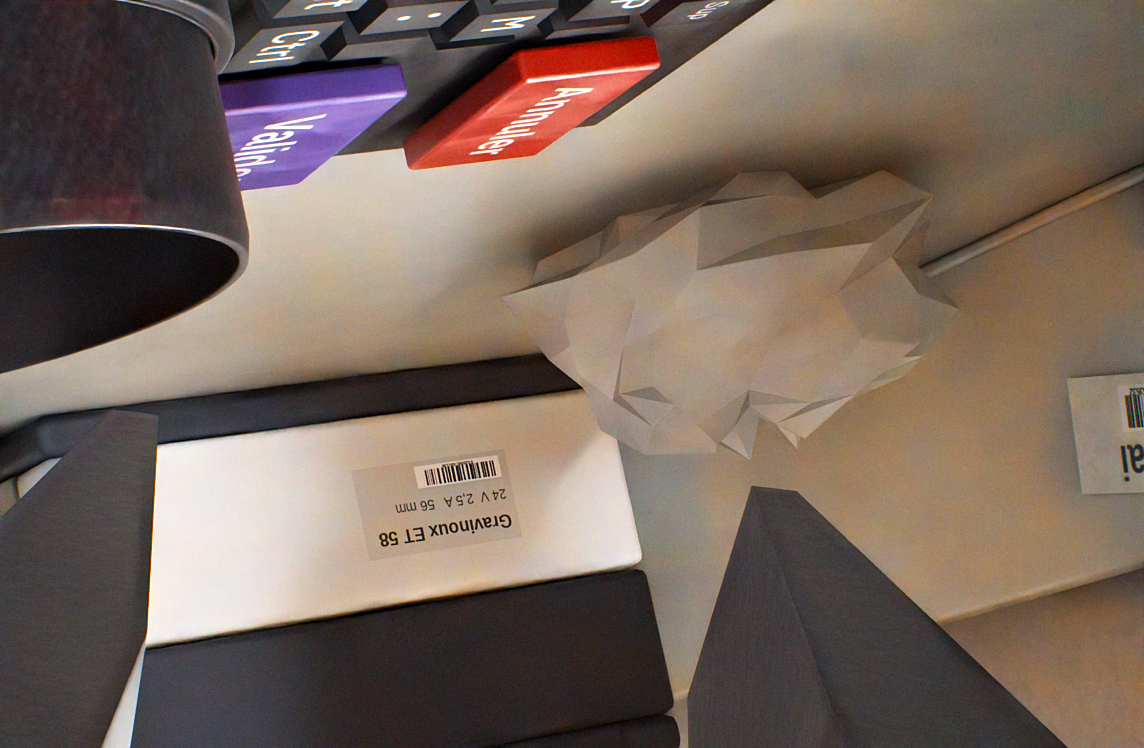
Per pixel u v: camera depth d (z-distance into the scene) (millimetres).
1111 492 923
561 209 782
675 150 742
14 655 90
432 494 966
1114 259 911
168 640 919
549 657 973
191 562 925
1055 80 755
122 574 96
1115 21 706
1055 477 947
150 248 445
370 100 548
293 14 496
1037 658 1009
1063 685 999
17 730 86
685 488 1132
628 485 1167
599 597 986
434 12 512
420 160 603
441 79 576
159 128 389
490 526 973
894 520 1022
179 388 921
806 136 758
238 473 938
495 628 967
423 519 963
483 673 961
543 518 982
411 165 606
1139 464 910
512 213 774
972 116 776
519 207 769
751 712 106
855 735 94
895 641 101
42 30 378
